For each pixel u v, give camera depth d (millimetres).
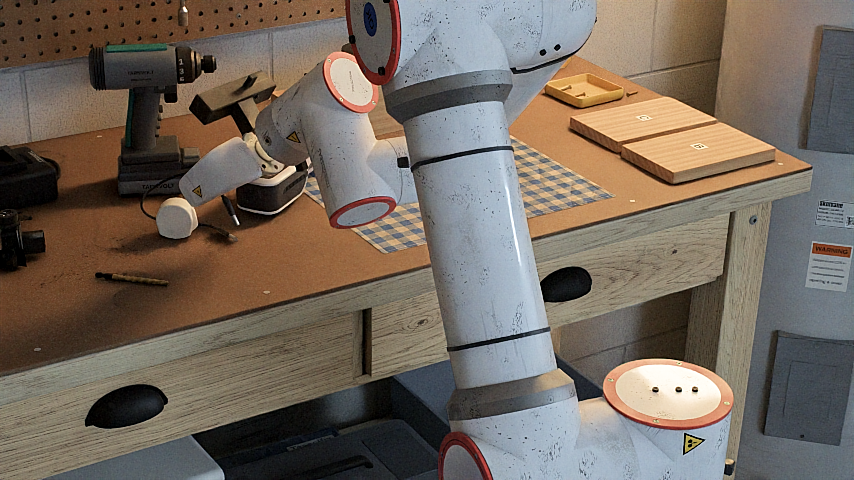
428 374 2606
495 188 1232
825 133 2394
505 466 1198
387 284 1803
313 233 1901
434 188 1238
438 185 1235
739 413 2348
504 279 1225
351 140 1616
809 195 2462
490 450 1206
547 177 2087
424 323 1921
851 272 2501
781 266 2538
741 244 2189
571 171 2109
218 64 2290
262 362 1803
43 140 2176
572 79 2443
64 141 2174
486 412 1212
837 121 2379
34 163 1966
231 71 2308
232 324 1701
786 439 2666
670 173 2074
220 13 2230
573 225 1941
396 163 1623
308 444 2534
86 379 1624
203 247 1855
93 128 2219
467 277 1227
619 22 2702
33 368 1585
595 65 2554
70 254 1829
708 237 2155
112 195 1997
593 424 1245
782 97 2428
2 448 1653
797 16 2362
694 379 1309
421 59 1223
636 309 3033
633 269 2096
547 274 2007
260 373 1808
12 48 2077
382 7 1227
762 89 2456
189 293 1740
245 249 1853
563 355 2969
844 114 2371
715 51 2864
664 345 3125
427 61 1222
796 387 2601
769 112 2456
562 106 2360
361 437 2316
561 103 2373
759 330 2610
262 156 1741
